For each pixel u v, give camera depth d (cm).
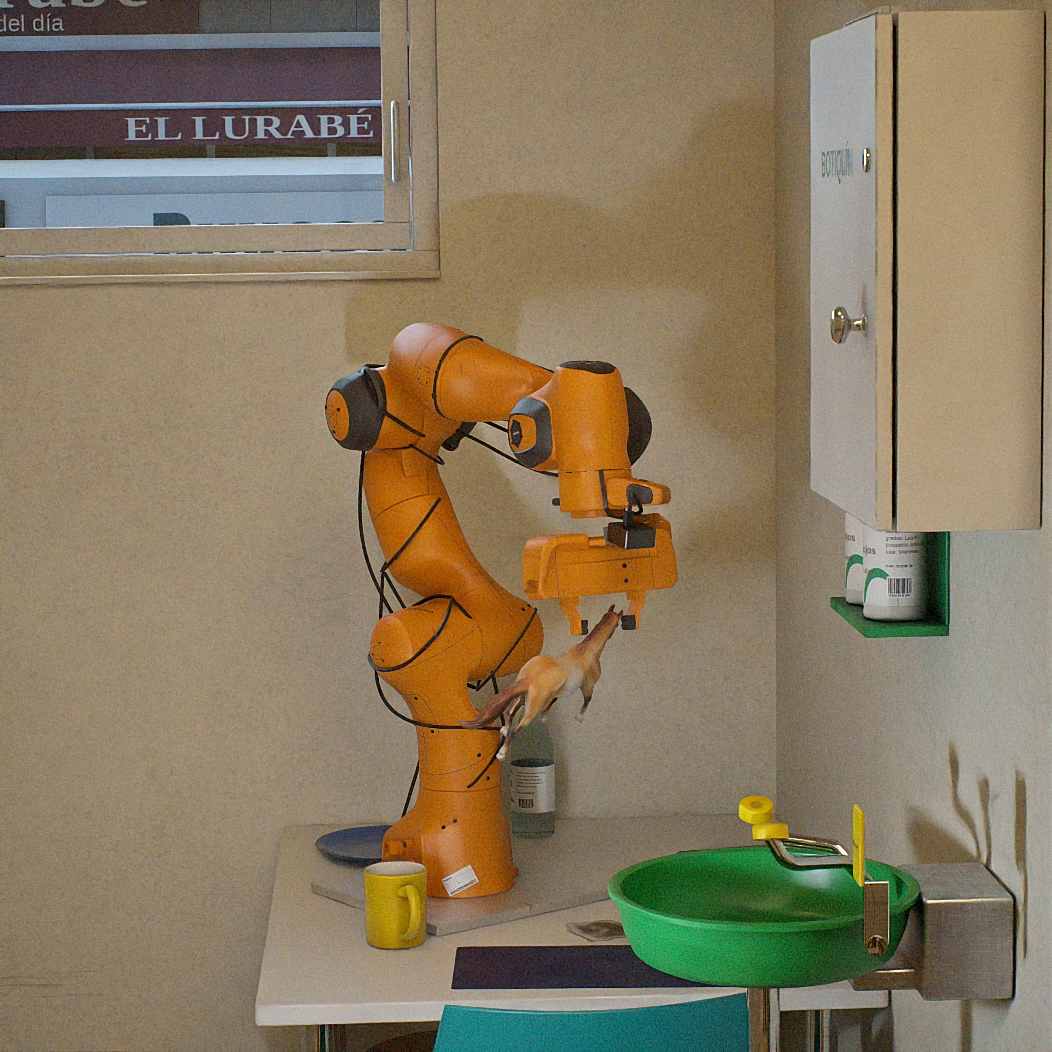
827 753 358.9
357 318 395.5
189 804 402.8
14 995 404.9
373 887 333.1
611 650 403.5
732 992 313.8
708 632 403.9
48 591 397.8
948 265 235.3
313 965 327.3
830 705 355.7
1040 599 239.9
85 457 395.8
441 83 392.0
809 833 375.7
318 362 395.9
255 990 406.8
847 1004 314.5
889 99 233.5
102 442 395.6
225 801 403.0
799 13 369.7
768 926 241.8
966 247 235.2
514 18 391.5
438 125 392.7
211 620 399.7
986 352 236.4
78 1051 406.4
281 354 395.5
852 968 246.4
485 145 393.4
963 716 273.2
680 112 394.4
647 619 403.2
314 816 404.1
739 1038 288.8
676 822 400.5
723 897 269.5
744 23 393.3
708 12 392.9
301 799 403.6
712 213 396.4
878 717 320.8
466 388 338.4
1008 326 236.3
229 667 400.7
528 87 392.8
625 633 403.3
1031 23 233.2
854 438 247.4
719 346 398.8
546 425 317.7
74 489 396.2
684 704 405.0
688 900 268.1
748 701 405.5
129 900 404.1
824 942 243.6
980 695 265.1
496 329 396.8
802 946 243.2
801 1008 314.3
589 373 313.9
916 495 237.6
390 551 356.8
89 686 399.9
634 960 326.9
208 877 404.3
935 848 288.5
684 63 393.6
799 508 379.0
